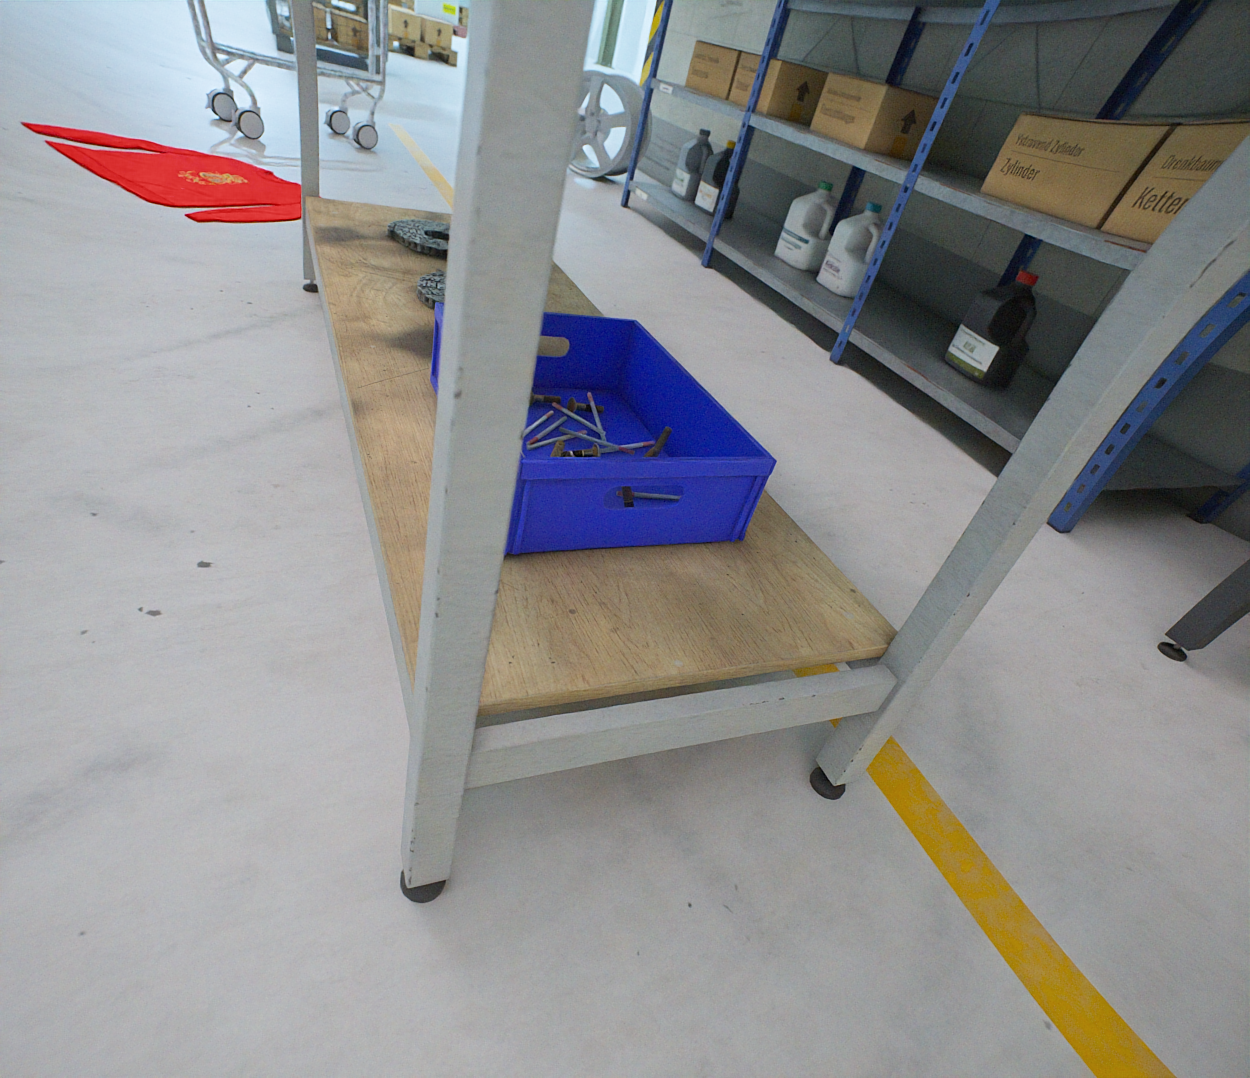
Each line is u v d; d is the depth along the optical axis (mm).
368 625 928
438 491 400
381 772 764
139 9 4801
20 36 3117
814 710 717
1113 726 1094
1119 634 1313
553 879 711
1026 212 1653
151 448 1128
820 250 2589
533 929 669
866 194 2811
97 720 739
